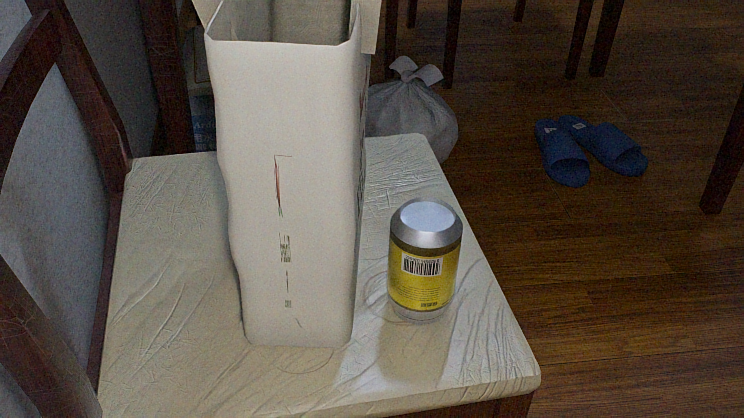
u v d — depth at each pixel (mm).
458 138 1776
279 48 454
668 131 1832
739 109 1405
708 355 1225
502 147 1747
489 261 1406
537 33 2313
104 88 801
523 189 1607
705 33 2351
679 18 2450
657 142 1786
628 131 1826
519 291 1340
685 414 1125
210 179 840
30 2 706
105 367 615
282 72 465
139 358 621
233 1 537
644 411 1127
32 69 658
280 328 622
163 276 705
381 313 672
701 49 2247
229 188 537
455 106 1907
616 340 1247
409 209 622
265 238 560
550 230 1490
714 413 1128
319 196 527
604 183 1635
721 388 1168
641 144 1777
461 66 2103
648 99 1969
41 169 861
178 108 1201
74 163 996
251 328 624
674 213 1550
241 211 544
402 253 608
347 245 562
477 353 636
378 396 599
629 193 1605
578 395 1149
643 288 1356
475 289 702
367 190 831
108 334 646
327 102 478
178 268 715
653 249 1449
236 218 551
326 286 590
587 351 1225
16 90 612
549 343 1237
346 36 769
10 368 487
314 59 457
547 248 1443
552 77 2061
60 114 947
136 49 1478
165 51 1132
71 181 977
